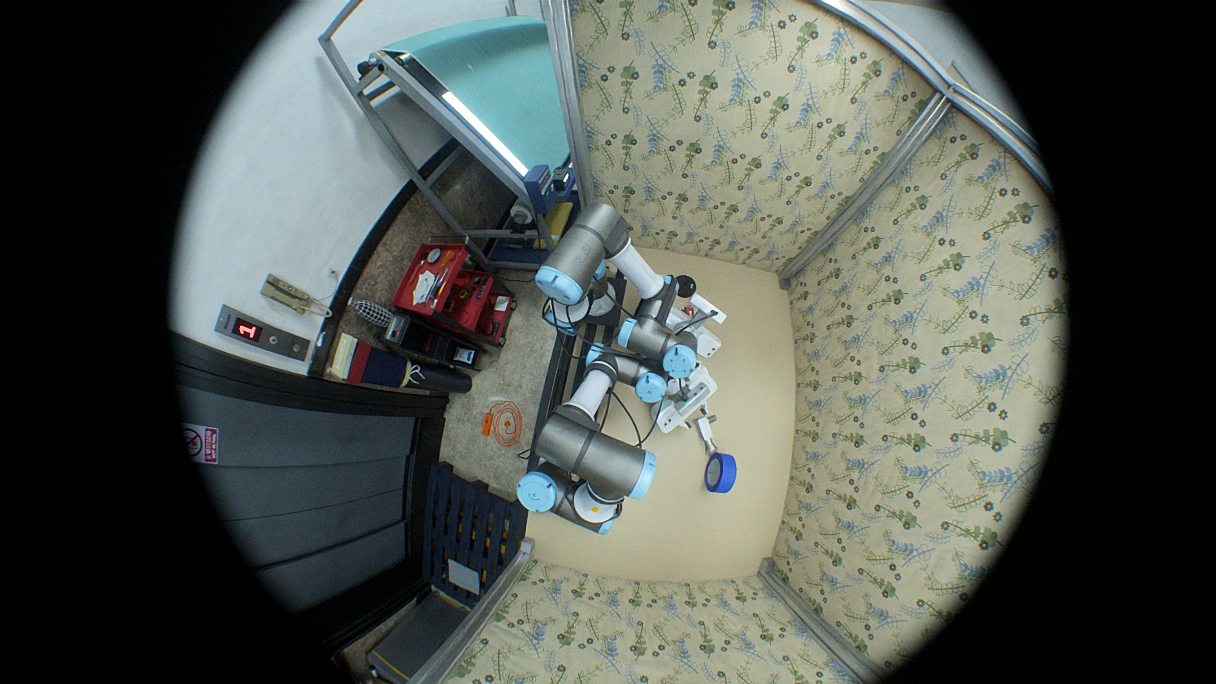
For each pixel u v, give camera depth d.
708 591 0.338
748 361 0.675
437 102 0.469
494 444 1.279
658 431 0.606
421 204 0.946
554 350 0.711
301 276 0.362
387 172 0.664
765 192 0.494
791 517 0.415
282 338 0.279
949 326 0.144
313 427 0.447
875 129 0.202
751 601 0.262
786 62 0.191
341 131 0.333
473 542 0.912
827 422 0.439
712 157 0.450
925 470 0.120
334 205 0.446
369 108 0.374
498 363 1.506
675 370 0.390
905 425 0.203
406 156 0.736
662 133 0.422
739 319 0.734
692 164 0.485
